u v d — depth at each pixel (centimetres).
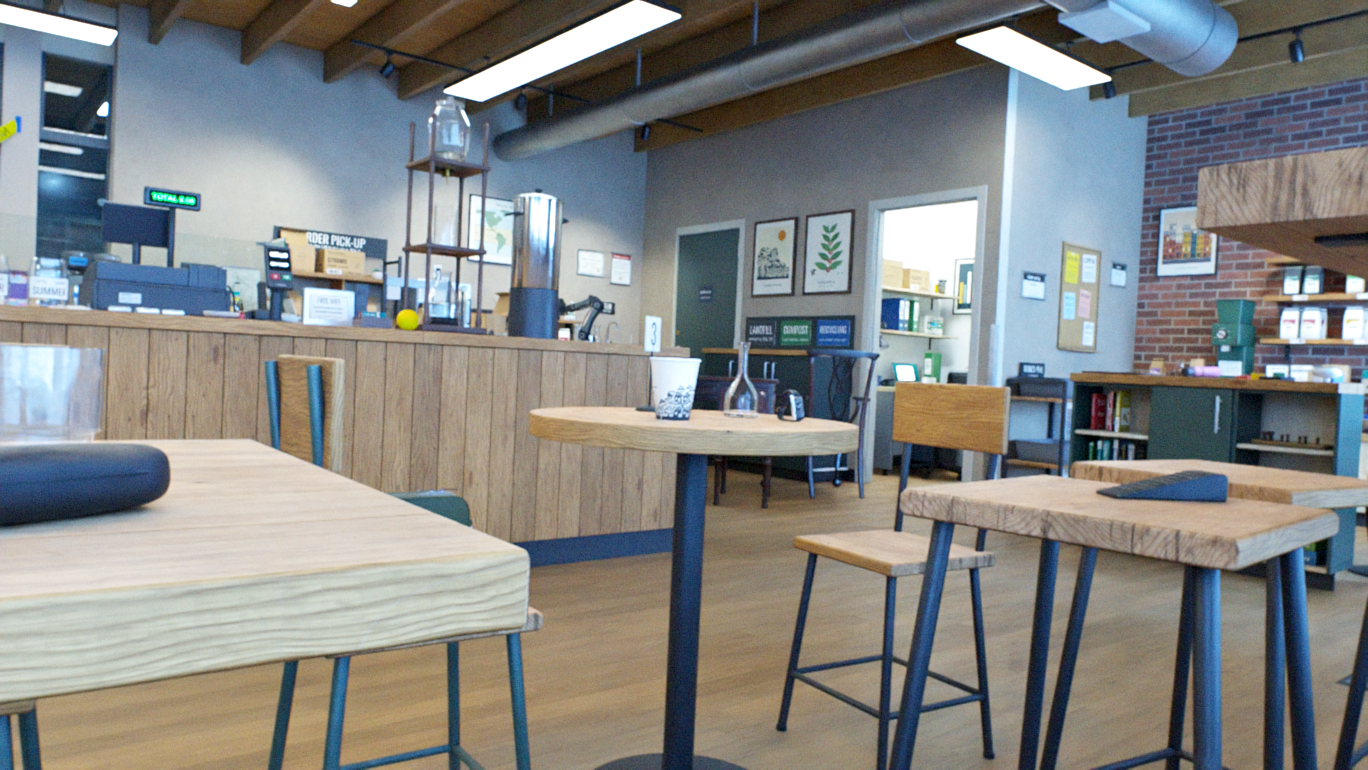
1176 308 729.5
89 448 49.1
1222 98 675.0
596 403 387.4
